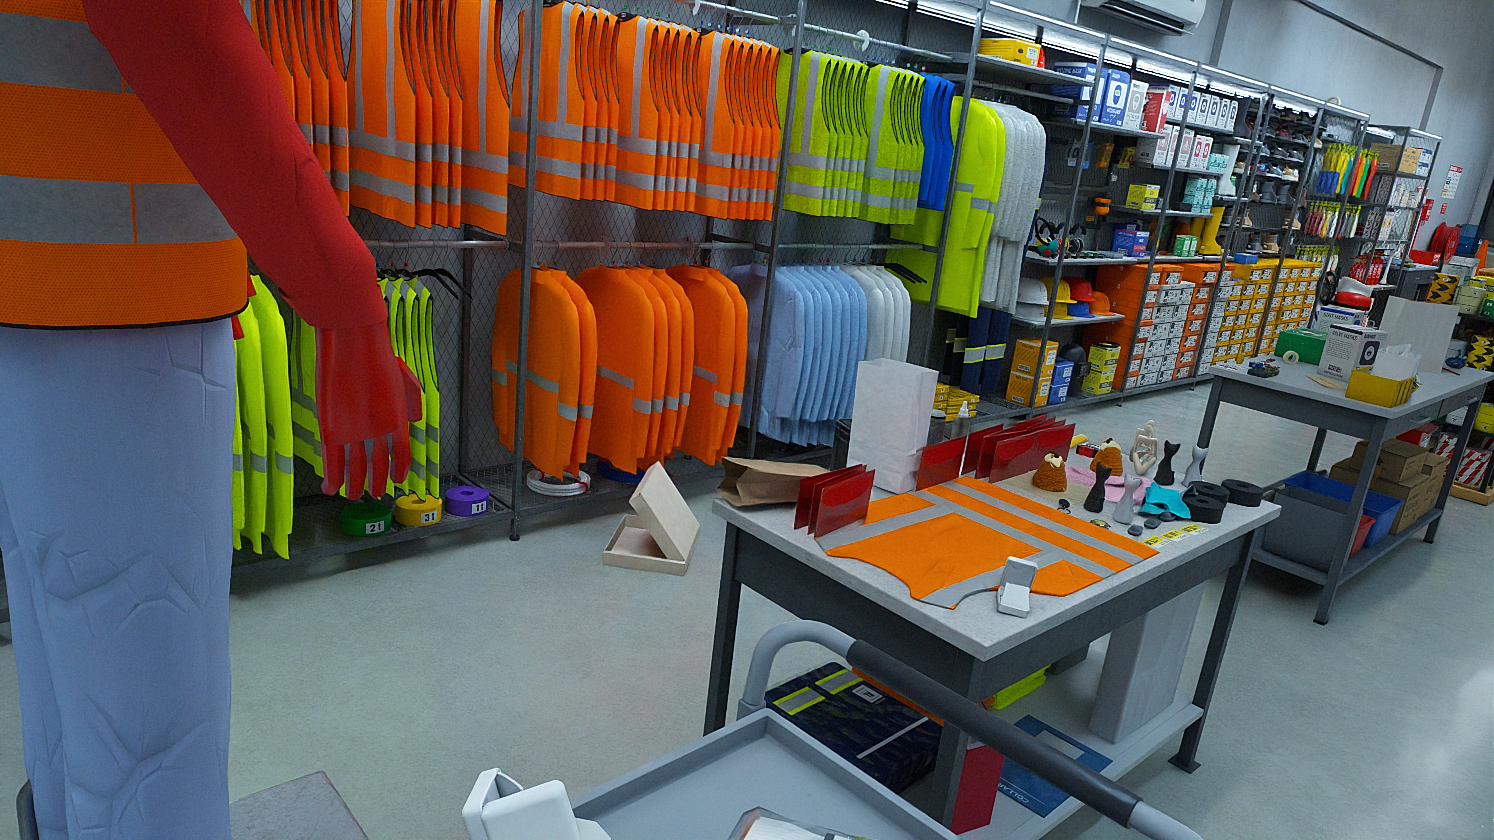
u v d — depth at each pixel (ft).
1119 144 21.499
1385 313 14.001
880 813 3.149
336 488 2.961
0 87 2.406
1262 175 25.585
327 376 2.816
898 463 7.159
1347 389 11.424
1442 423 17.885
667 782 3.189
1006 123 15.370
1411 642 11.673
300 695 8.265
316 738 7.748
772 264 13.225
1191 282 22.985
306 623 9.369
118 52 2.286
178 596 3.112
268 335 8.815
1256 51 24.750
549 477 13.629
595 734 8.195
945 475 7.561
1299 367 13.063
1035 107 18.955
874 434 7.251
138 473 2.913
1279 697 10.059
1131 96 18.938
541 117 10.838
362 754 7.624
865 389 7.238
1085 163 19.548
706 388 12.963
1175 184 23.840
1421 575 13.831
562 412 11.173
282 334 8.749
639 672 9.185
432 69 9.229
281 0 8.290
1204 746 9.033
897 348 14.792
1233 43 23.778
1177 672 8.308
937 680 5.534
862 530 6.428
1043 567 6.183
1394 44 31.474
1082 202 20.970
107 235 2.595
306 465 11.155
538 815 2.325
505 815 2.313
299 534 11.181
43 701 3.591
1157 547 6.773
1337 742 9.351
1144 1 19.593
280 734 7.747
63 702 3.115
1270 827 7.993
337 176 8.889
